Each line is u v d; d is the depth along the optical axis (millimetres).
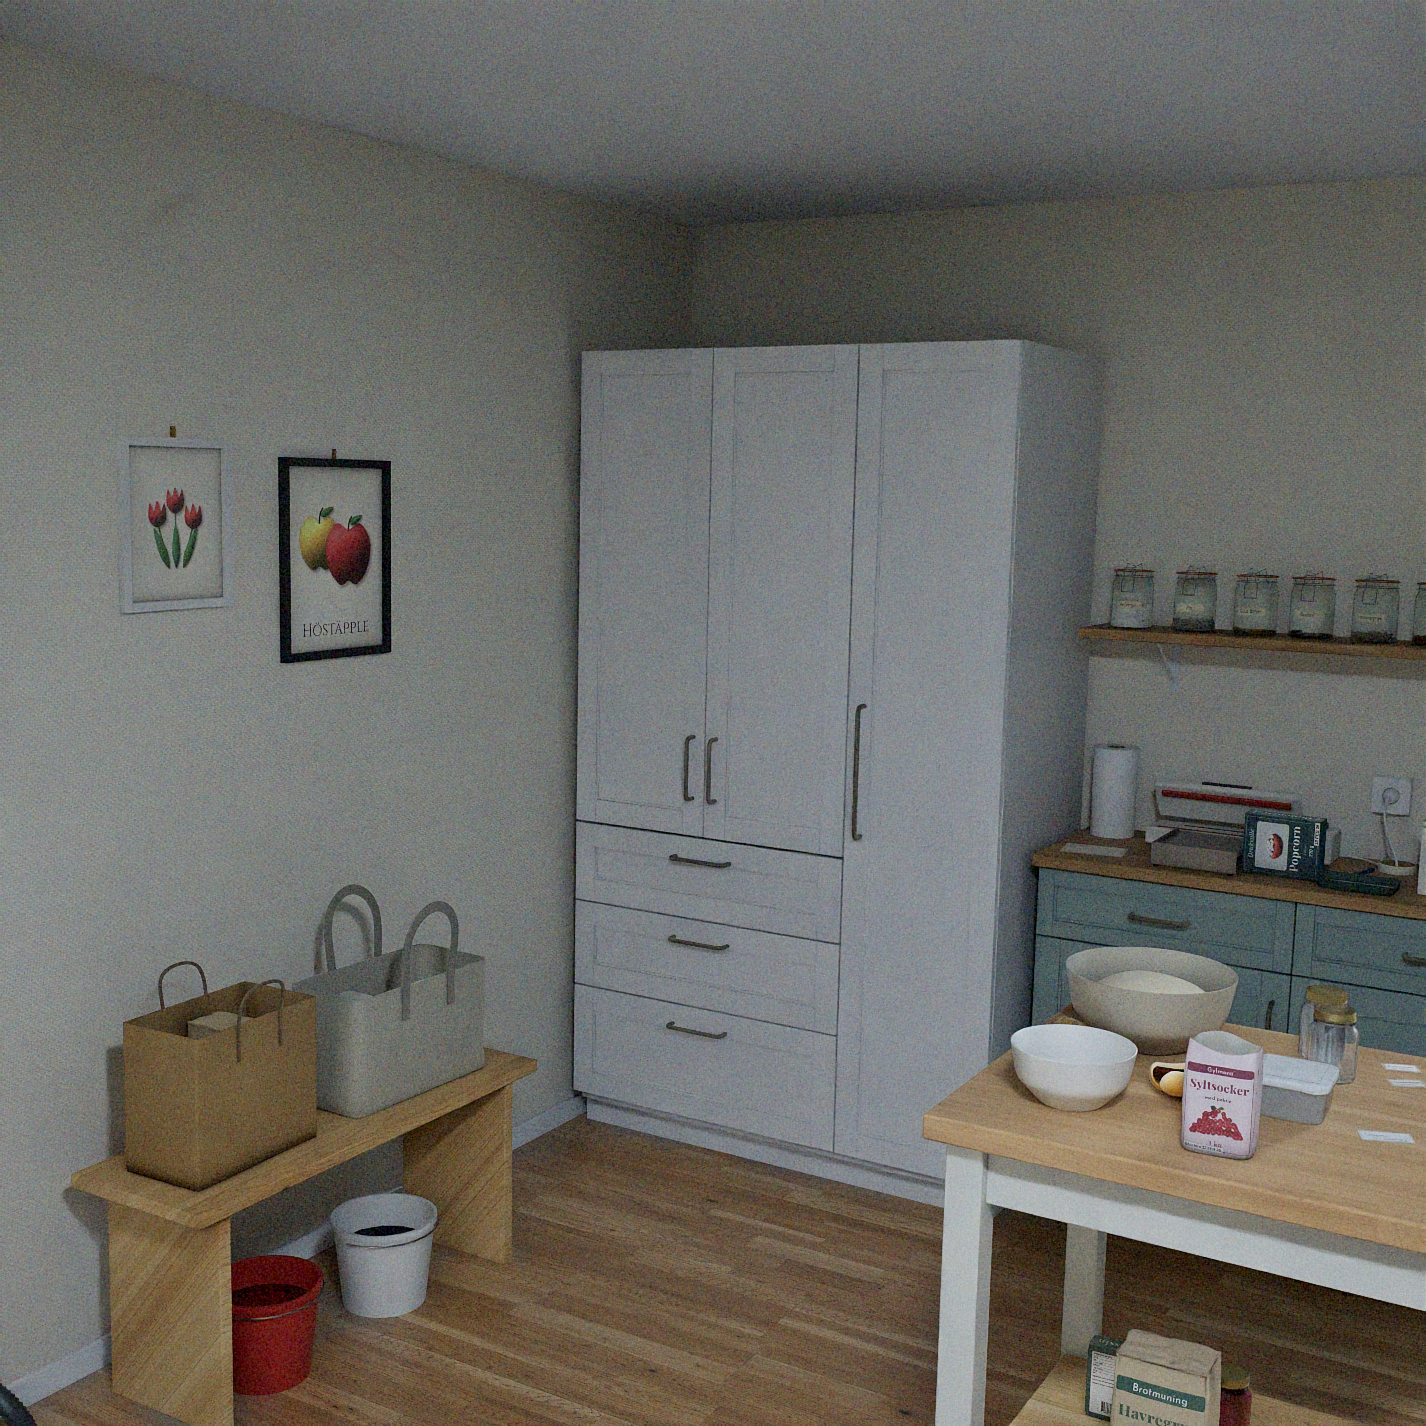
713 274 4862
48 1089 3191
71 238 3074
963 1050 4033
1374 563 4025
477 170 4034
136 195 3190
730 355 4163
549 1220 4059
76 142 3066
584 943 4576
